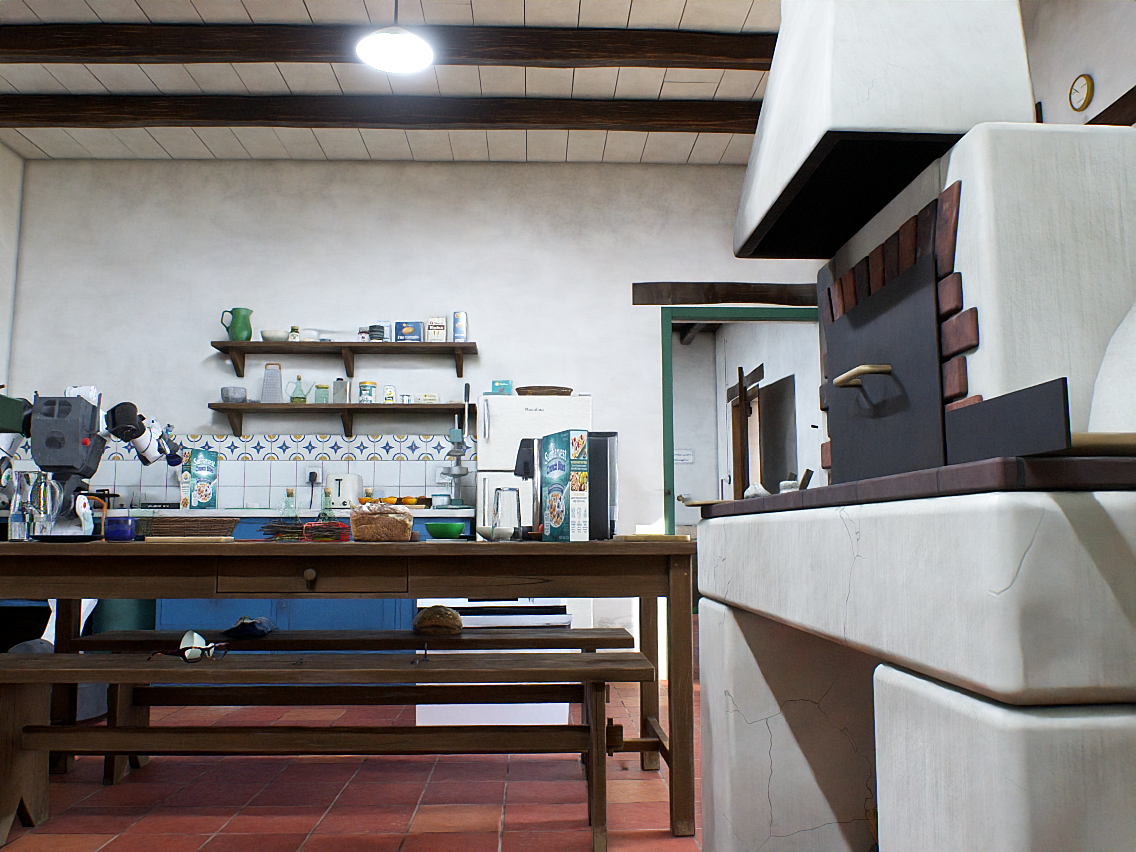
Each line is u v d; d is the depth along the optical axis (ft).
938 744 2.981
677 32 12.584
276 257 16.736
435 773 9.823
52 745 7.714
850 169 6.131
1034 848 2.511
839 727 6.295
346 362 16.174
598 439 9.637
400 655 8.272
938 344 4.367
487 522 14.056
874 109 4.284
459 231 16.927
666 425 16.657
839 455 5.769
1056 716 2.573
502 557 8.007
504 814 8.374
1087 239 4.044
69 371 16.346
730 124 14.649
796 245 6.191
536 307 16.821
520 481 14.318
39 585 7.821
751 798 6.217
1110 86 9.826
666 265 17.011
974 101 4.310
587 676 7.479
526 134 16.151
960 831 2.816
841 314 5.820
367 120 14.413
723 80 14.049
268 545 7.733
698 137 16.081
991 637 2.639
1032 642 2.578
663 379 16.753
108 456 16.171
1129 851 2.520
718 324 30.594
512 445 14.378
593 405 16.652
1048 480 2.668
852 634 3.804
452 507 14.472
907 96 4.299
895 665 3.473
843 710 6.310
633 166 17.211
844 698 6.320
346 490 15.249
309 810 8.479
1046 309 3.998
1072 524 2.622
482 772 9.866
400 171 17.020
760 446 25.357
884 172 6.104
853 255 5.691
